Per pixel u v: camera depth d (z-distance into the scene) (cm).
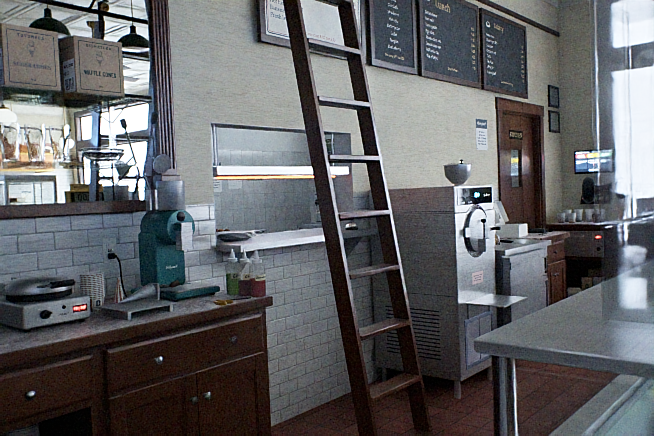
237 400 260.8
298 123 381.5
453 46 520.0
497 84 583.3
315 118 256.2
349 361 252.1
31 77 239.8
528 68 649.0
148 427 228.1
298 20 259.1
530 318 54.4
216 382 252.3
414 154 481.2
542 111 669.9
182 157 315.9
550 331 49.3
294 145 949.3
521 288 444.4
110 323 225.7
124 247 290.6
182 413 239.6
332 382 404.9
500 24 588.8
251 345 265.8
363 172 431.4
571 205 714.4
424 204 402.0
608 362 41.8
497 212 591.4
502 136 595.1
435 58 497.7
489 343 47.4
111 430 215.9
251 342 265.8
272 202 913.0
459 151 535.6
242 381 263.0
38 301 219.9
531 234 544.2
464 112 542.8
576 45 700.3
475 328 407.7
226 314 251.5
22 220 255.2
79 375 207.1
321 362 396.9
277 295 367.1
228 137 849.8
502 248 444.1
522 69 627.0
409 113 476.1
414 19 473.4
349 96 420.0
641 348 43.2
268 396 276.0
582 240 650.5
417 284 409.1
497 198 591.6
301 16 259.2
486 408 378.0
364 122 287.4
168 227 273.0
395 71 462.0
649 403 153.8
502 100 594.6
